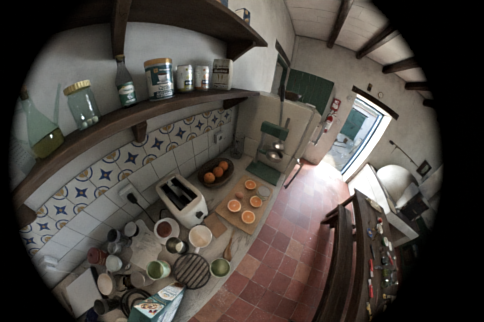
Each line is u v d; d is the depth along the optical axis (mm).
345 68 913
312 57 1218
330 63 1062
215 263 378
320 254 907
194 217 435
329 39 680
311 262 856
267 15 435
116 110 233
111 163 300
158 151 481
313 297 488
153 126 409
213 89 498
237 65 605
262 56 754
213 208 608
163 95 270
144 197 507
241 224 525
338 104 1379
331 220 1105
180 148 595
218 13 157
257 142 881
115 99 228
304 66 1439
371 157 1242
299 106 536
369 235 408
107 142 266
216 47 407
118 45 113
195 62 388
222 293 682
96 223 272
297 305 470
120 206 385
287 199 1649
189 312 192
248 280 799
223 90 473
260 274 845
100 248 280
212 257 406
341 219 880
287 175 850
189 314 184
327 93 1321
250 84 859
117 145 305
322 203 1554
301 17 555
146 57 227
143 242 396
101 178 275
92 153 226
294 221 1348
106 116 192
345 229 768
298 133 629
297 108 550
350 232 719
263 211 585
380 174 927
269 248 1084
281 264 912
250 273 862
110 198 329
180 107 264
